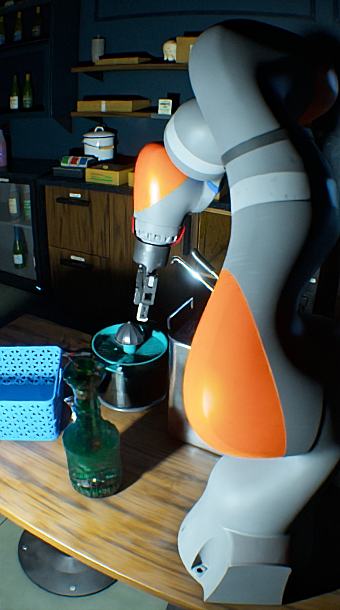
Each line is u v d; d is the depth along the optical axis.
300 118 0.559
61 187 2.389
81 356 1.182
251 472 0.566
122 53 2.390
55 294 2.769
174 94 2.383
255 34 0.453
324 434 0.447
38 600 1.191
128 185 2.216
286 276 0.453
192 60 0.491
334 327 0.477
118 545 0.686
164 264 0.937
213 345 0.465
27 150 3.053
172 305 2.386
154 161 0.824
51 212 2.500
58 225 2.517
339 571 0.617
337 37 1.803
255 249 0.468
